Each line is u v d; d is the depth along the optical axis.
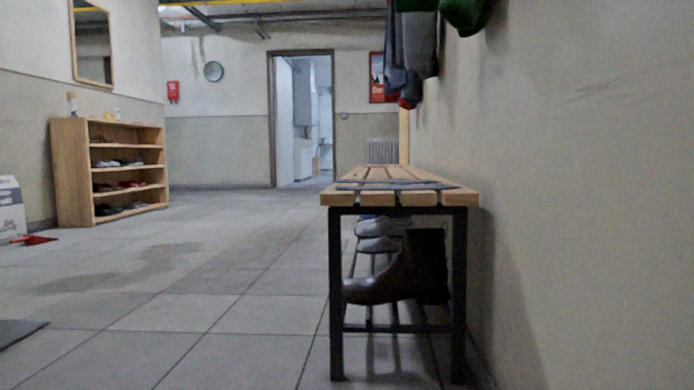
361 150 6.035
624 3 0.373
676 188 0.310
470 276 1.020
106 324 1.267
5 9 2.605
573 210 0.478
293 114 8.694
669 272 0.318
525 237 0.636
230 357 1.055
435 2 0.901
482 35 0.887
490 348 0.837
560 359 0.512
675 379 0.310
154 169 4.046
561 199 0.509
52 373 0.979
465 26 0.821
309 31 5.907
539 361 0.580
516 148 0.675
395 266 1.022
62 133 2.944
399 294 1.017
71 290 1.591
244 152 6.163
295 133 8.896
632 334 0.365
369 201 0.823
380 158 5.886
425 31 1.350
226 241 2.465
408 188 0.868
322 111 12.409
